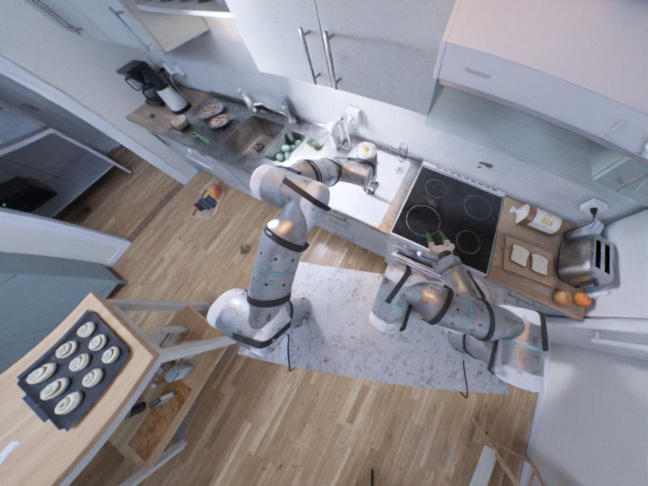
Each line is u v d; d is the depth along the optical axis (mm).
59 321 1303
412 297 457
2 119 1566
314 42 533
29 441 627
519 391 1404
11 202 1683
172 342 1224
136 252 1846
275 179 403
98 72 1230
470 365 742
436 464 1213
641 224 731
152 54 1378
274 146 1294
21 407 667
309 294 854
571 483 906
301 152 1253
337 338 782
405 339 784
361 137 1267
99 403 675
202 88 1548
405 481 1171
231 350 1510
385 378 724
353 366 740
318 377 1452
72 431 637
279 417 1328
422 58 458
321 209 449
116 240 1751
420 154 1180
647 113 267
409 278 458
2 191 1688
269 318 431
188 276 1759
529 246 975
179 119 1367
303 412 1348
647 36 240
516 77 330
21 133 1481
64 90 1138
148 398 1137
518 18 287
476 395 1402
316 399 1388
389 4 383
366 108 1052
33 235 1247
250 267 1812
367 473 1191
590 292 865
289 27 517
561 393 1227
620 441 814
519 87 342
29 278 1109
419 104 576
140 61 1271
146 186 2217
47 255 1337
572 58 281
